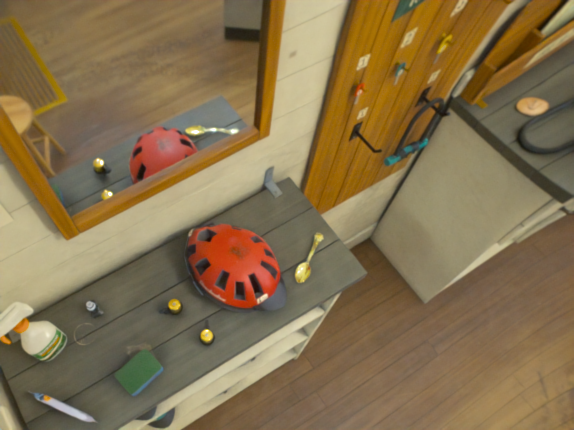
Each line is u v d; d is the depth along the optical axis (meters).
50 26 0.508
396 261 2.049
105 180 0.784
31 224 0.789
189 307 1.019
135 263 1.063
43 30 0.507
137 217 0.953
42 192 0.704
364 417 1.844
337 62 0.859
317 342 1.966
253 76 0.767
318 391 1.887
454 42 0.965
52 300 1.044
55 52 0.534
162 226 1.038
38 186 0.689
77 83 0.588
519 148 1.224
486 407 1.844
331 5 0.740
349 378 1.905
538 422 1.817
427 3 0.862
